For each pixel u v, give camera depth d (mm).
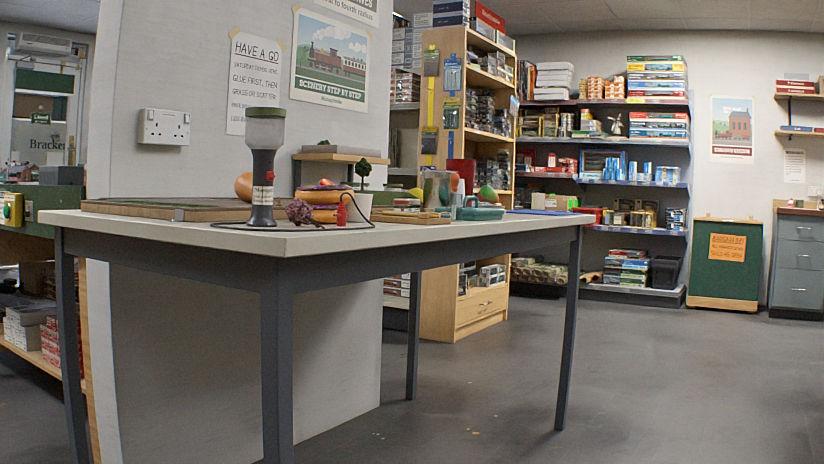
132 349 1429
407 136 4067
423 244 1187
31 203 1576
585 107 5398
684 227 4898
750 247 4289
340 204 1017
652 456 1872
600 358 3168
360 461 1881
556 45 5634
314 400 2062
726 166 4826
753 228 4272
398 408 2397
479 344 3478
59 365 1936
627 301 4805
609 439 2049
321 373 2088
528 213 1900
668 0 4233
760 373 2736
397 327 3759
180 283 1557
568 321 2133
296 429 1986
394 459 1907
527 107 5666
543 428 2184
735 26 4586
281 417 853
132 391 1428
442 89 3475
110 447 1423
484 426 2214
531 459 1907
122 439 1397
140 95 1406
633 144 5132
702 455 1837
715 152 4874
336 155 1821
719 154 4855
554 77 5257
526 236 1667
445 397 2546
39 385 2256
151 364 1481
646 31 5150
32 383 2265
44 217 1164
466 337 3644
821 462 1629
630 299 4791
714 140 4874
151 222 949
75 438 1208
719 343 3416
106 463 1445
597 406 2410
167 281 1520
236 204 1201
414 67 4110
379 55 2263
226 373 1710
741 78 4700
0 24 4866
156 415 1494
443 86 3471
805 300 3937
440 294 3526
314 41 1943
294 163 1912
